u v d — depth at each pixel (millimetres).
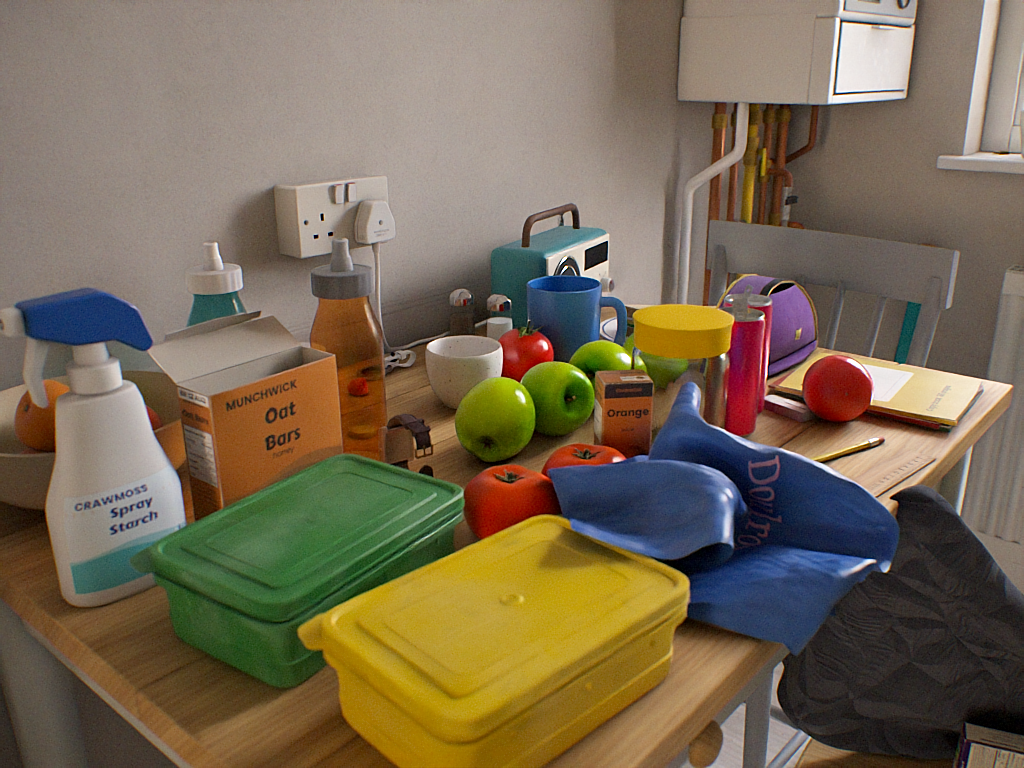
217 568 592
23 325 599
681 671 595
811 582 640
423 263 1308
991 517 1876
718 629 639
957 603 838
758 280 1171
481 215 1379
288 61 1069
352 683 526
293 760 520
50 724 908
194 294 1041
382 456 857
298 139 1103
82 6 881
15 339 901
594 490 700
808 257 1447
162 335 1022
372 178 1150
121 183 949
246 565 592
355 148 1172
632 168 1658
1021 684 878
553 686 488
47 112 878
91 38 894
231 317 791
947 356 1953
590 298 1141
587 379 952
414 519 650
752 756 1231
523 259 1249
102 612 664
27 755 922
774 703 1692
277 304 1132
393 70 1192
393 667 493
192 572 583
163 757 1144
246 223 1074
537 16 1379
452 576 578
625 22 1550
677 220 1817
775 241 1478
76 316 620
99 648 622
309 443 790
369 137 1185
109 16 903
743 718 1654
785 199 1880
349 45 1130
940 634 875
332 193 1108
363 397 1094
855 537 725
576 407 945
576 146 1520
